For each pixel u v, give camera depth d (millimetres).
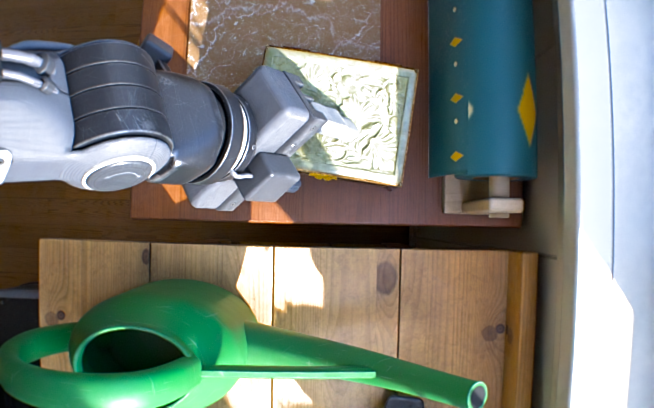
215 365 417
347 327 562
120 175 305
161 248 564
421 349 562
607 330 394
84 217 1414
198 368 403
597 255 395
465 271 564
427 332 562
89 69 291
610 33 401
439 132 512
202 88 362
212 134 353
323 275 564
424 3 574
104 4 1434
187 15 573
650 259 396
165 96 346
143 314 424
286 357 468
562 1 417
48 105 264
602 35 401
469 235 838
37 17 1432
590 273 395
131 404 340
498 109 458
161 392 356
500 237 683
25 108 254
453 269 564
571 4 403
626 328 394
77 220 1413
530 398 516
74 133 283
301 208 566
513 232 634
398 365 410
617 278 395
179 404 415
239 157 382
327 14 571
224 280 563
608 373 393
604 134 399
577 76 401
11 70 249
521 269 522
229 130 364
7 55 249
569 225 410
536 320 550
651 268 395
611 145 399
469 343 562
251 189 401
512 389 528
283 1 571
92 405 330
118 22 1432
